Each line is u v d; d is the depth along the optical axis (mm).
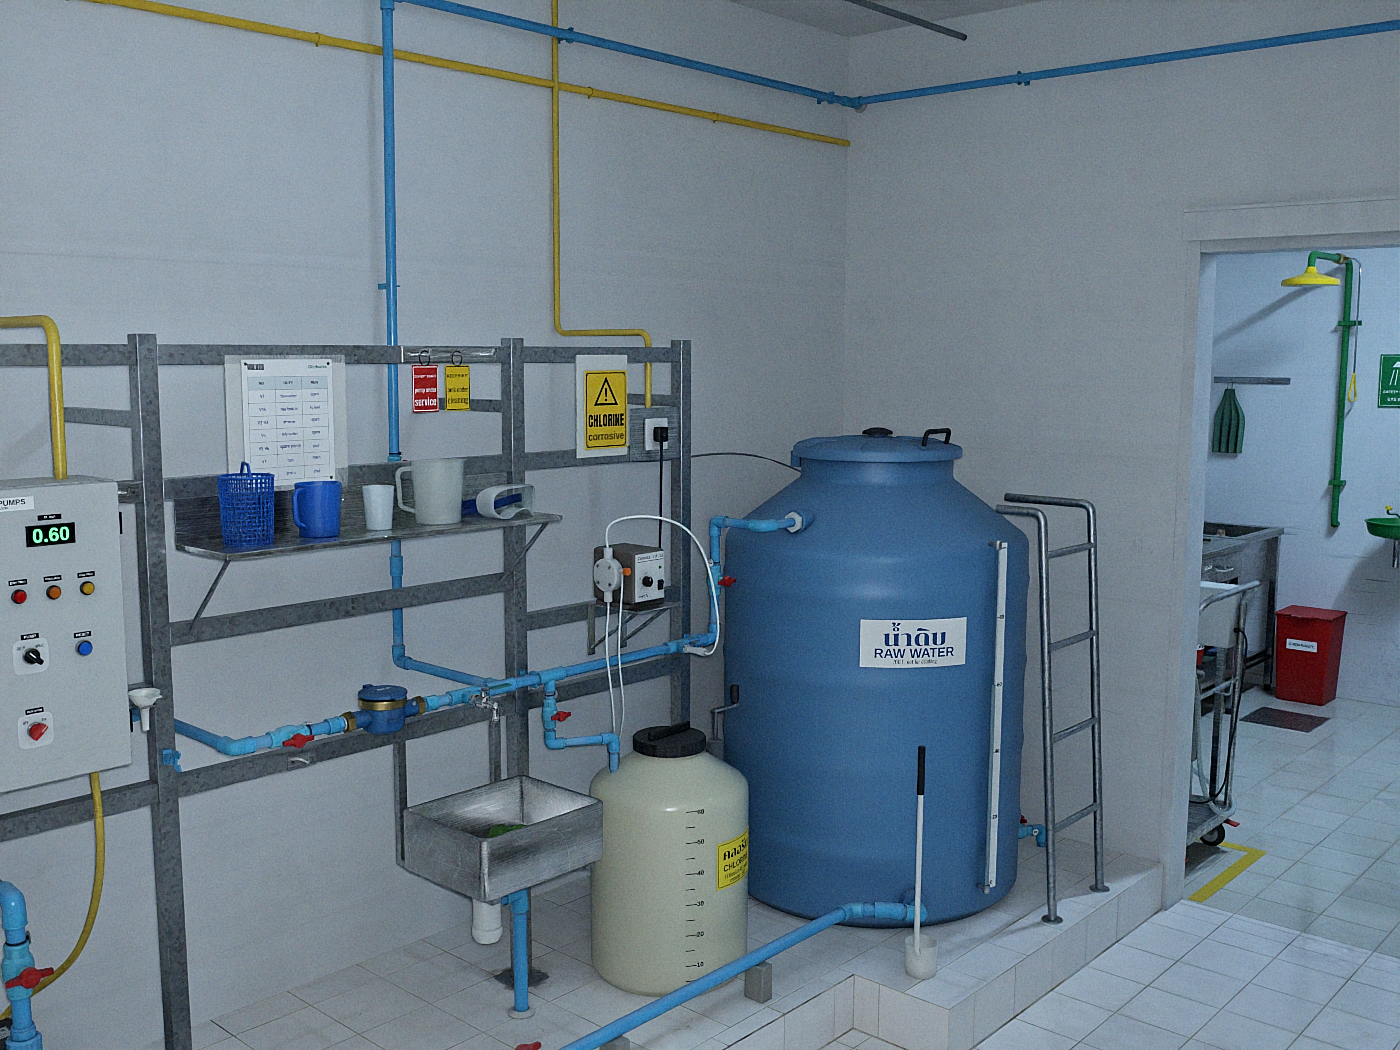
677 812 3256
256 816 3247
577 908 3867
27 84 2706
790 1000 3316
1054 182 4253
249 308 3118
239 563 3156
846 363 4860
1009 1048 3376
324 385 2830
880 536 3626
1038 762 4482
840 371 4858
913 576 3582
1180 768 4192
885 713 3627
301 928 3369
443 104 3472
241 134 3063
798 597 3664
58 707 2309
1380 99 3592
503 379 3228
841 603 3610
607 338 3981
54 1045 2919
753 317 4470
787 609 3695
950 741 3668
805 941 3653
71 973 2935
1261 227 3773
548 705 3316
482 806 3188
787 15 4423
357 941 3500
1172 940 4002
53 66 2740
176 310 2986
